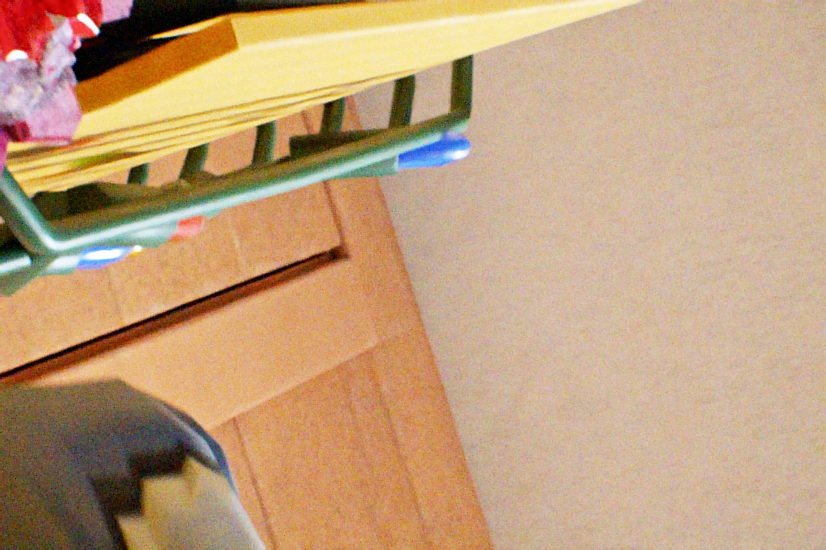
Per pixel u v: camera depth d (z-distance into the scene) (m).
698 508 1.198
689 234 1.174
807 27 1.131
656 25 1.162
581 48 1.181
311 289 1.090
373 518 1.118
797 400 1.166
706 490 1.195
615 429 1.210
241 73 0.199
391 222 1.242
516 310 1.221
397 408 1.178
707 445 1.190
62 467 0.074
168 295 0.960
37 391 0.079
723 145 1.159
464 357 1.238
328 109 0.321
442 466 1.212
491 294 1.225
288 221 1.088
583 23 1.178
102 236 0.211
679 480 1.200
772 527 1.183
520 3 0.246
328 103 0.322
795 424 1.169
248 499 1.006
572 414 1.218
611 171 1.186
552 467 1.228
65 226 0.205
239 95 0.234
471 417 1.243
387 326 1.161
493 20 0.244
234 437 1.010
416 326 1.231
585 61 1.181
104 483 0.075
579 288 1.204
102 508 0.072
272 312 1.045
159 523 0.074
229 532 0.075
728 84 1.152
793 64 1.137
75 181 0.324
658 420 1.199
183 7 0.231
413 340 1.222
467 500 1.231
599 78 1.180
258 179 0.243
